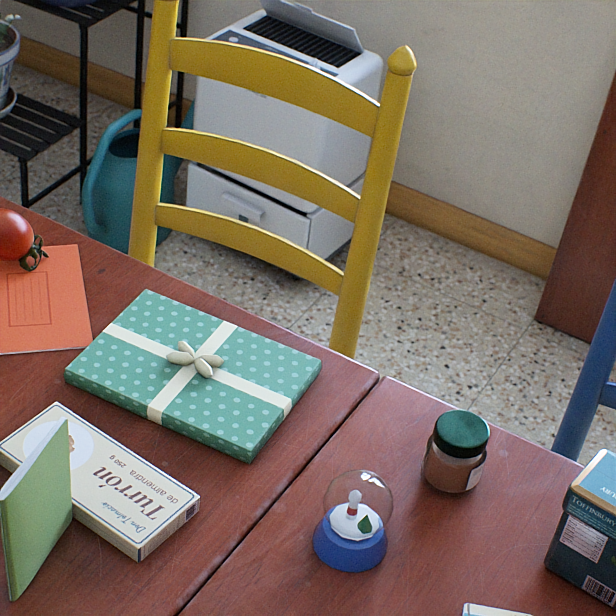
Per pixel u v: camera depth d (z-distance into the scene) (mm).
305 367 1291
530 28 2427
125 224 2582
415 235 2807
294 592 1092
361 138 2490
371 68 2387
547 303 2582
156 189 1741
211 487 1177
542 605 1108
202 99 2456
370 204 1586
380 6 2577
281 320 2533
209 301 1386
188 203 2637
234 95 2402
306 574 1110
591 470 1081
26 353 1289
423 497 1196
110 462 1158
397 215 2846
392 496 1193
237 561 1112
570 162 2550
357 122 1556
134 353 1279
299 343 1348
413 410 1288
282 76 1579
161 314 1330
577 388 1581
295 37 2430
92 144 2953
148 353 1281
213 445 1212
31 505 1016
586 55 2396
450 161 2706
